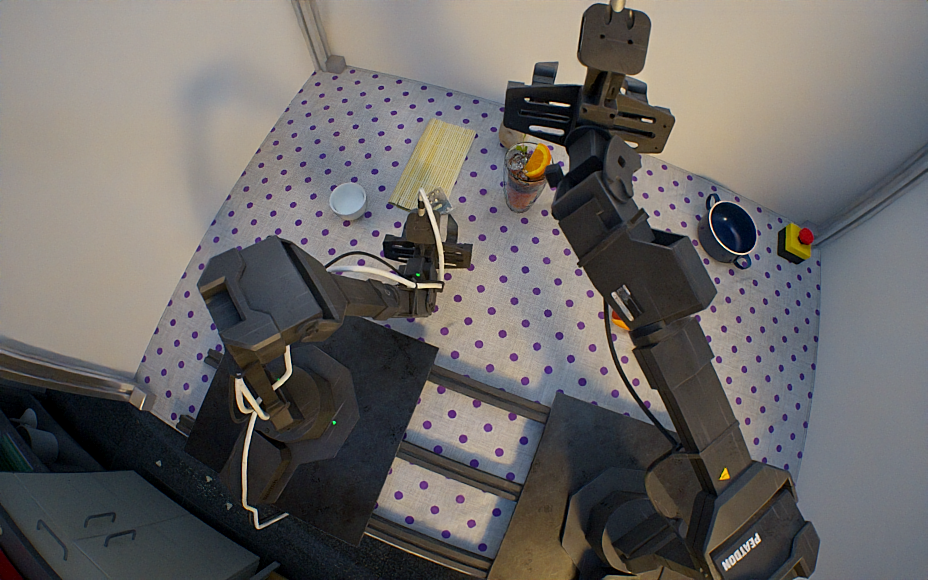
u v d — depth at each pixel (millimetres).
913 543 290
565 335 767
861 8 349
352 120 934
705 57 608
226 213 857
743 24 511
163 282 756
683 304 236
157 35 514
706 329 767
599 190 258
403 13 782
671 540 446
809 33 452
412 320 778
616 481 638
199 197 782
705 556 234
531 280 802
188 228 782
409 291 589
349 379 698
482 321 777
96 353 616
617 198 257
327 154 902
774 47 515
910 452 387
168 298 785
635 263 253
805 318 771
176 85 605
